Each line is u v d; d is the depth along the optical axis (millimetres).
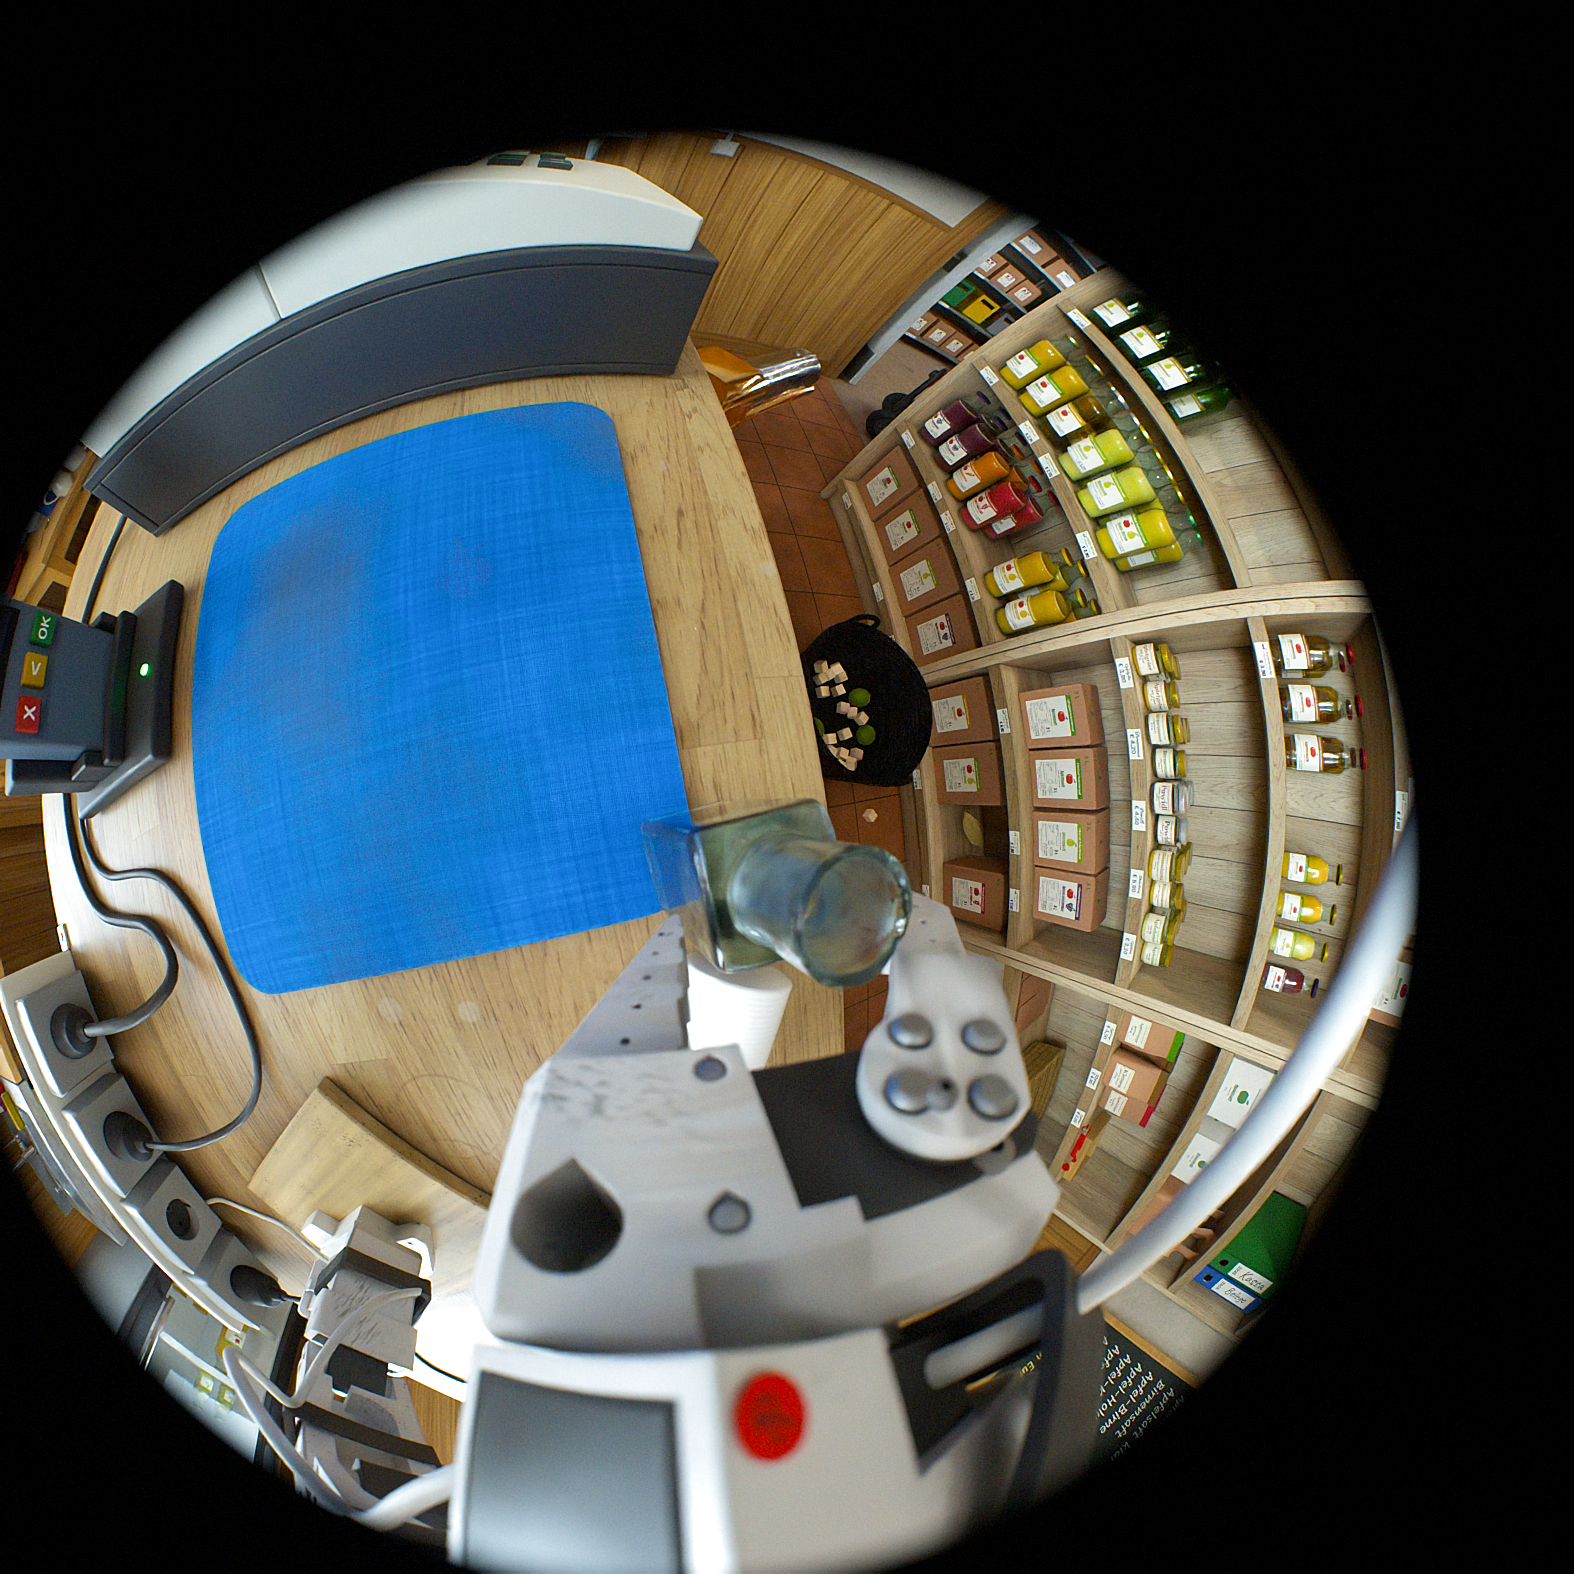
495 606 153
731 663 189
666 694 178
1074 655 629
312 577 122
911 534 907
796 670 198
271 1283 103
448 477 132
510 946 175
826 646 1052
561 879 177
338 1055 160
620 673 172
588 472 151
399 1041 169
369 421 106
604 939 190
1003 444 508
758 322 698
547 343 100
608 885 183
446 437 124
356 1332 64
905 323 535
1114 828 765
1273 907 198
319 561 121
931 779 1185
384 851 155
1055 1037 1020
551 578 157
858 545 1094
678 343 117
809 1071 51
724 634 186
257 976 139
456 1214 172
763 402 750
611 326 97
